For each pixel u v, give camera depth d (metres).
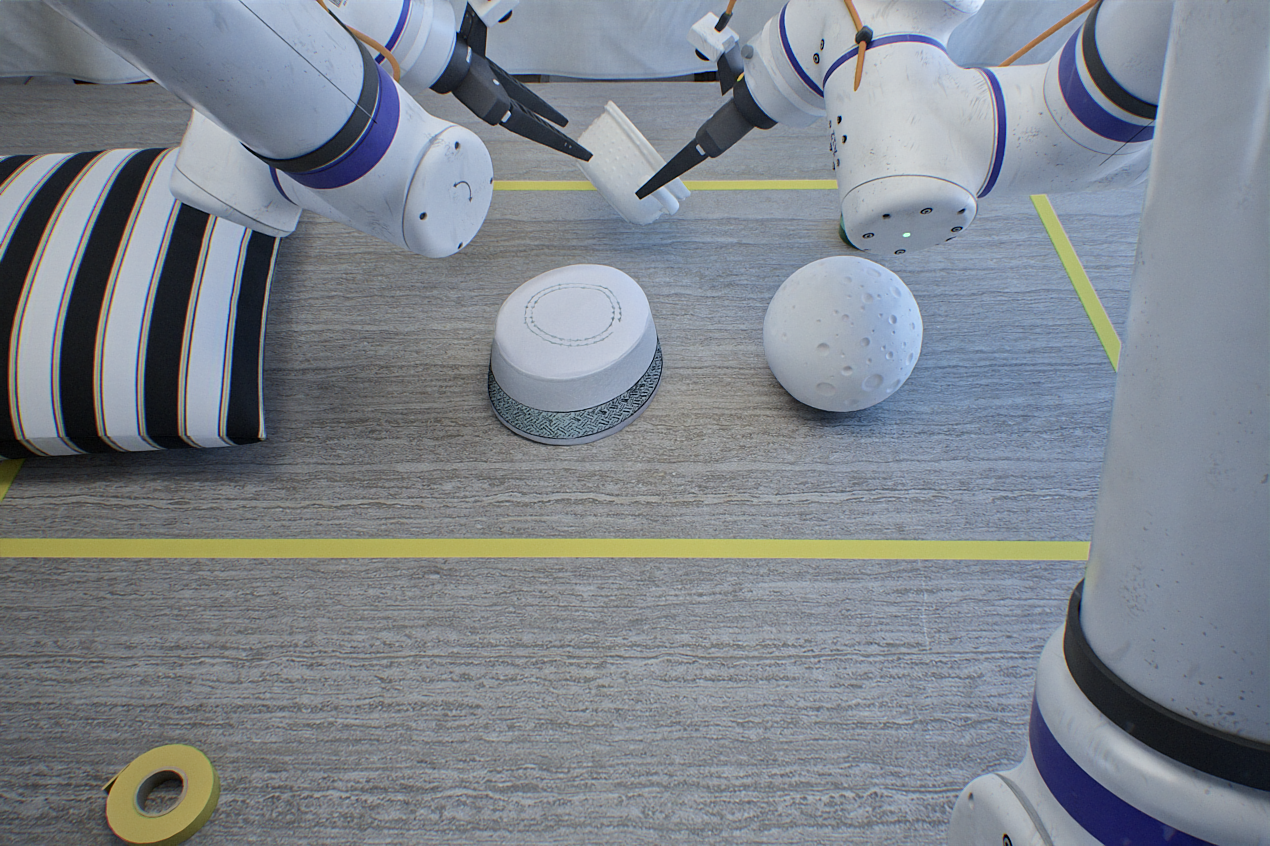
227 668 0.812
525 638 0.828
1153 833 0.393
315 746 0.765
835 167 0.810
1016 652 0.817
